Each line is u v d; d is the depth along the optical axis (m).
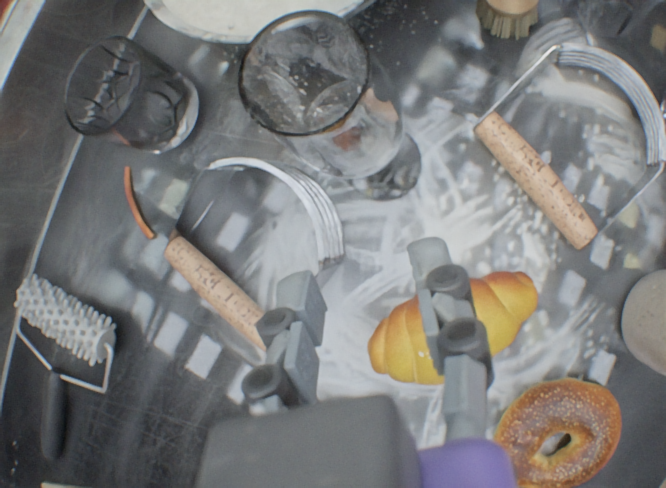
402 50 0.399
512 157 0.355
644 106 0.326
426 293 0.152
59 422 0.450
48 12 0.345
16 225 0.434
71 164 0.469
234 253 0.427
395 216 0.398
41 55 0.365
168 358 0.440
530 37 0.376
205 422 0.431
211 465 0.074
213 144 0.433
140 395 0.446
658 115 0.305
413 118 0.397
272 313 0.166
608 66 0.333
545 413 0.342
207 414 0.431
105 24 0.419
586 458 0.334
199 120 0.437
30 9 0.336
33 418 0.482
